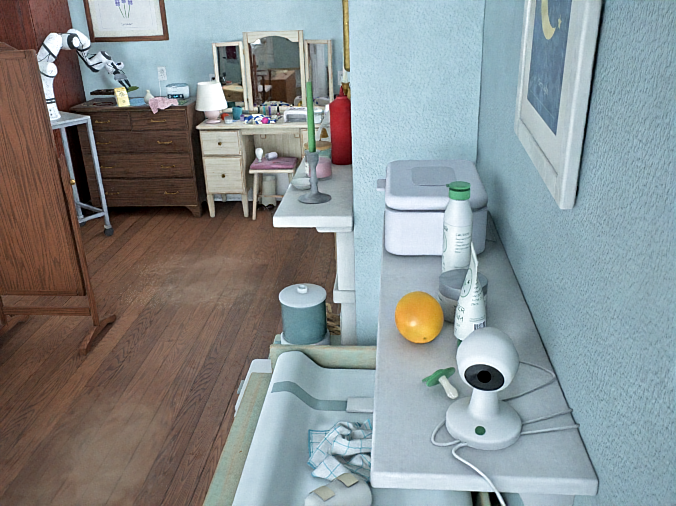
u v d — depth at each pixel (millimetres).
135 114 4898
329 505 1026
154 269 4286
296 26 5001
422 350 827
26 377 3133
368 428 1278
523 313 908
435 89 1459
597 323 615
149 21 5070
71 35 4511
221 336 3435
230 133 4892
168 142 4929
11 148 3080
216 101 4836
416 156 1525
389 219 1085
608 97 585
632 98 526
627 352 536
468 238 947
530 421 684
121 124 4939
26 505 2350
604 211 595
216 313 3679
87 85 5333
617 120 561
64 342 3434
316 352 1508
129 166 5071
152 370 3152
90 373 3146
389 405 723
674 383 446
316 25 4985
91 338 3359
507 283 999
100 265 4380
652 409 484
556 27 702
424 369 787
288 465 1170
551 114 725
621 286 550
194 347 3340
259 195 5177
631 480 526
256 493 1075
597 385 615
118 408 2875
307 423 1304
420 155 1523
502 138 1161
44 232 3246
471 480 617
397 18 1406
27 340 3468
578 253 679
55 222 3218
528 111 851
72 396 2972
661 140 468
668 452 455
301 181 1811
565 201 673
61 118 4486
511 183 1070
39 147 3065
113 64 4991
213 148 4951
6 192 3175
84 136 5004
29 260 3319
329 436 1234
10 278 3373
